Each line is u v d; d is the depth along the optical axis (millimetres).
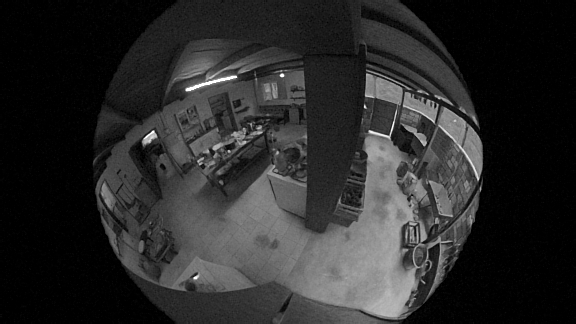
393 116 3128
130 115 566
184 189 2555
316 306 586
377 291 591
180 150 3080
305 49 331
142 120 1488
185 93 2091
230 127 5865
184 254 1174
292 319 248
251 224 1811
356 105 478
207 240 1508
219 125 7113
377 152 3004
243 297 332
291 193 1531
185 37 65
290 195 1577
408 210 1418
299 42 252
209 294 195
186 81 1239
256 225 1794
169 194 2392
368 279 815
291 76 4176
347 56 347
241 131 3091
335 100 519
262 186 2500
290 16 101
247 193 2374
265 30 151
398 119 2876
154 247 809
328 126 628
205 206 2118
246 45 819
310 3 58
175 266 898
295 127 4898
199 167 1940
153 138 4550
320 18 103
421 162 1459
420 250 633
